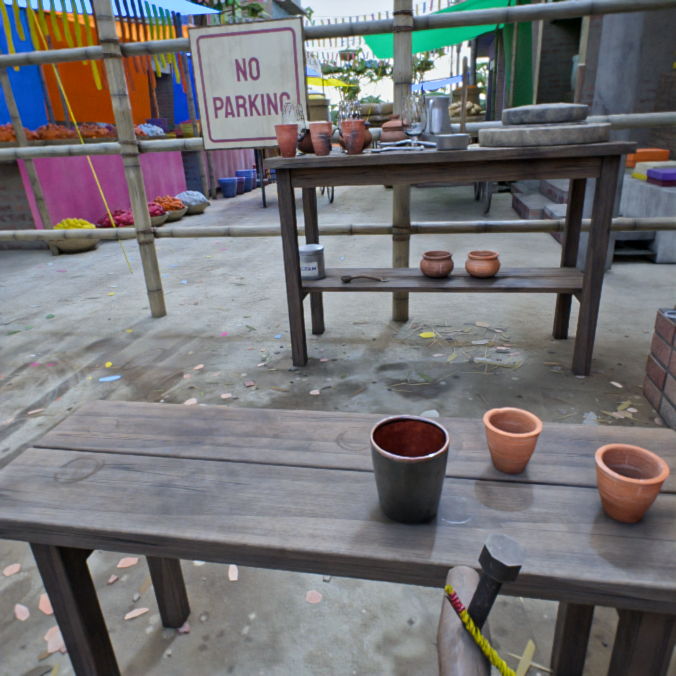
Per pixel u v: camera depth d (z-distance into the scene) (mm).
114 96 2272
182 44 2212
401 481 524
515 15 1955
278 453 693
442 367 1939
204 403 1771
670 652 519
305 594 1019
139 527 574
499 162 1616
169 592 925
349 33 2086
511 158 1569
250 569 1085
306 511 584
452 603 336
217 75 2181
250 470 661
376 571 524
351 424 751
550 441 686
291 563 541
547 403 1654
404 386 1812
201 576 1074
